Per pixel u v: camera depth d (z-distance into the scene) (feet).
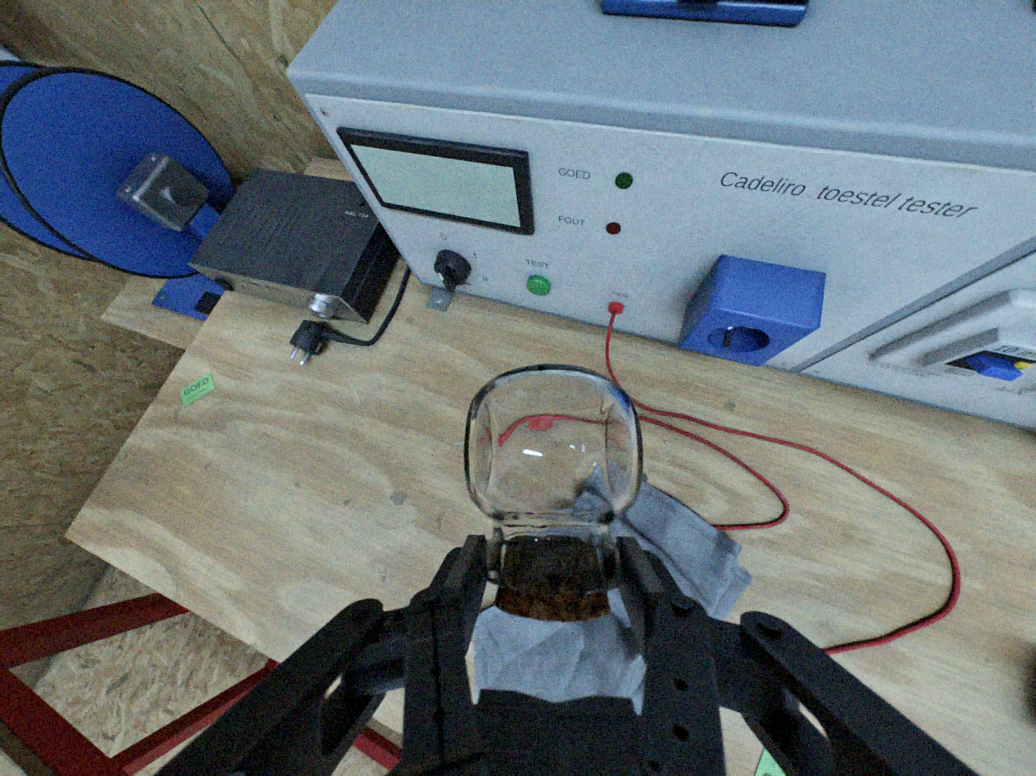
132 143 1.458
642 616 0.318
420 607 0.297
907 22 0.547
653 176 0.668
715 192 0.656
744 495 1.062
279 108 1.666
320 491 1.244
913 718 0.856
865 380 1.041
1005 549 0.938
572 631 0.997
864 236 0.638
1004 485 0.984
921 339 0.787
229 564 1.203
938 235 0.593
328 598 1.124
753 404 1.144
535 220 0.884
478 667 1.006
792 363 1.087
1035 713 0.831
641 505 1.077
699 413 1.158
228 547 1.223
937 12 0.545
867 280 0.721
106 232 1.460
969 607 0.909
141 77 1.784
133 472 1.371
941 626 0.904
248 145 2.003
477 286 1.310
